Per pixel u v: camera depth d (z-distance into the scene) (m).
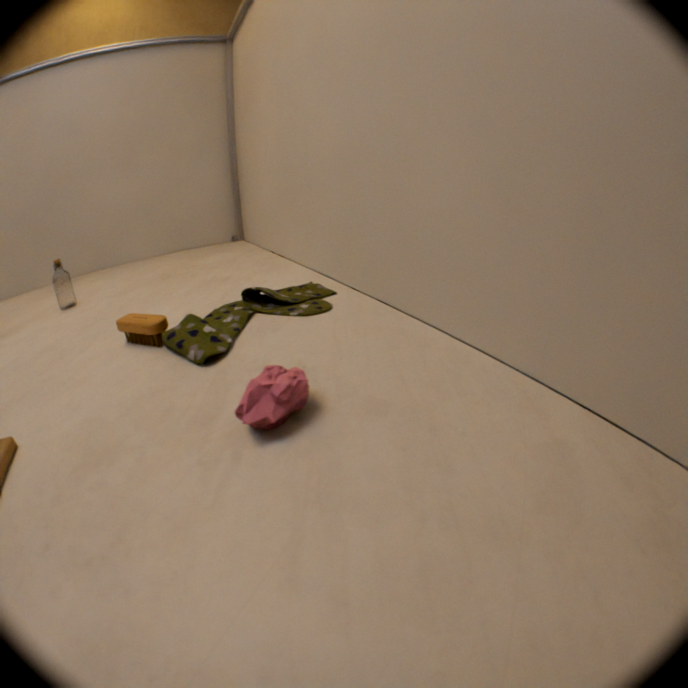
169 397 0.230
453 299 0.298
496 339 0.262
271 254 0.755
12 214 0.611
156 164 0.823
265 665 0.075
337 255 0.484
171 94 0.745
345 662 0.077
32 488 0.130
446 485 0.152
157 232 0.913
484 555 0.113
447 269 0.294
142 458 0.169
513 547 0.114
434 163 0.267
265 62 0.544
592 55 0.110
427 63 0.225
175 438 0.188
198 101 0.799
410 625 0.089
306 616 0.094
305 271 0.574
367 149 0.346
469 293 0.277
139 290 0.543
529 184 0.193
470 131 0.220
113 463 0.162
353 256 0.443
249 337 0.326
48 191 0.661
